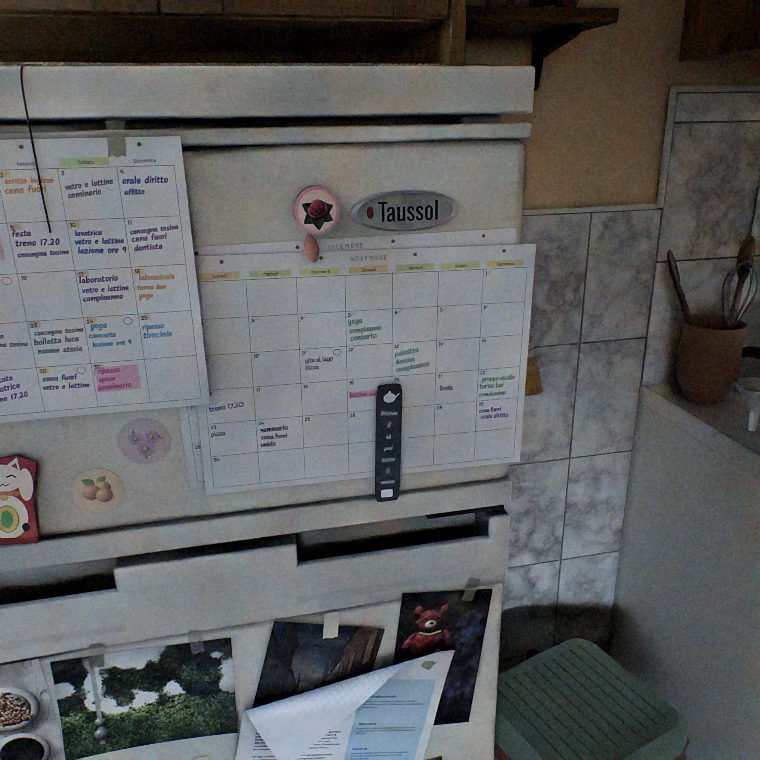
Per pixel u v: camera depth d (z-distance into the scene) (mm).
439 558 688
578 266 1280
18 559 590
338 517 646
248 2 710
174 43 923
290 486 625
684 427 1275
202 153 515
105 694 655
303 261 556
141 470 588
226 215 533
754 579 1131
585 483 1455
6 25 743
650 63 1188
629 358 1373
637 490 1450
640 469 1431
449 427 637
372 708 730
